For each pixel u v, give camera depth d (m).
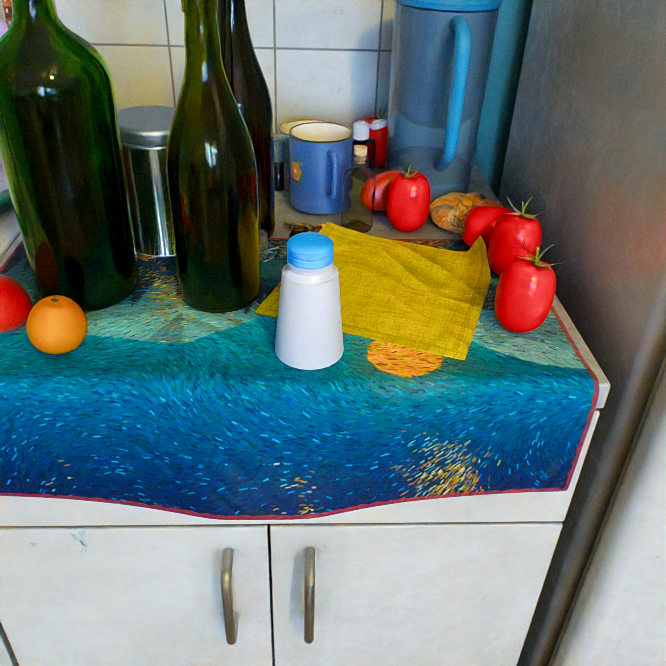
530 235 0.675
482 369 0.579
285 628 0.754
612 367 0.638
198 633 0.753
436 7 0.743
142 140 0.663
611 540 0.640
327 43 0.951
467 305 0.669
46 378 0.552
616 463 0.649
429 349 0.604
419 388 0.562
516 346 0.614
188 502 0.585
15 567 0.678
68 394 0.550
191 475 0.579
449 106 0.750
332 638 0.768
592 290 0.683
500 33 0.955
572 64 0.736
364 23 0.938
